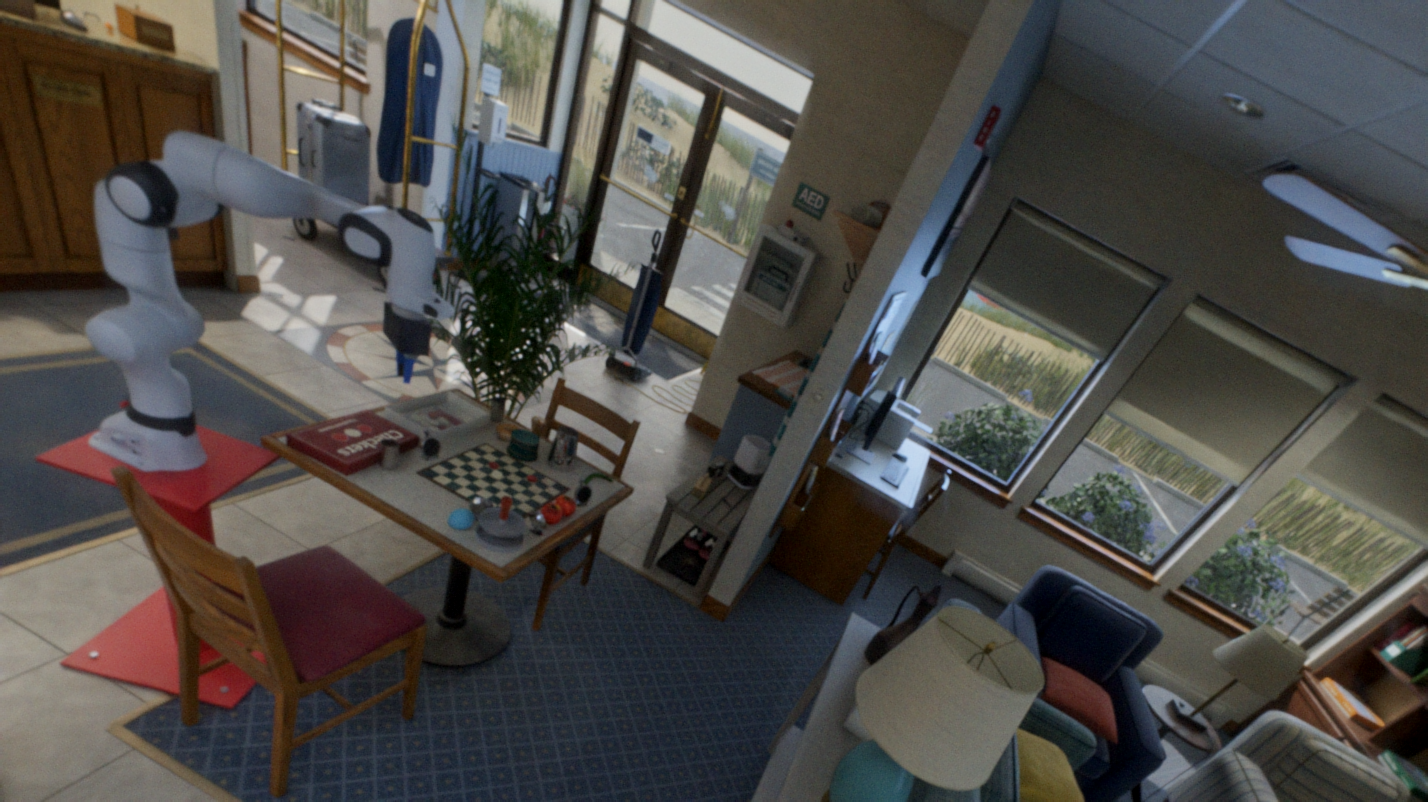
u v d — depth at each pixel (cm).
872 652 203.9
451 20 395.1
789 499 298.2
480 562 171.1
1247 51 205.5
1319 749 294.3
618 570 319.1
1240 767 308.3
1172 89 265.1
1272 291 349.1
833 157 384.4
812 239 409.4
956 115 197.1
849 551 364.4
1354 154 235.8
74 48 264.8
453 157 486.0
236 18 304.4
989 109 216.9
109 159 294.1
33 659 177.6
